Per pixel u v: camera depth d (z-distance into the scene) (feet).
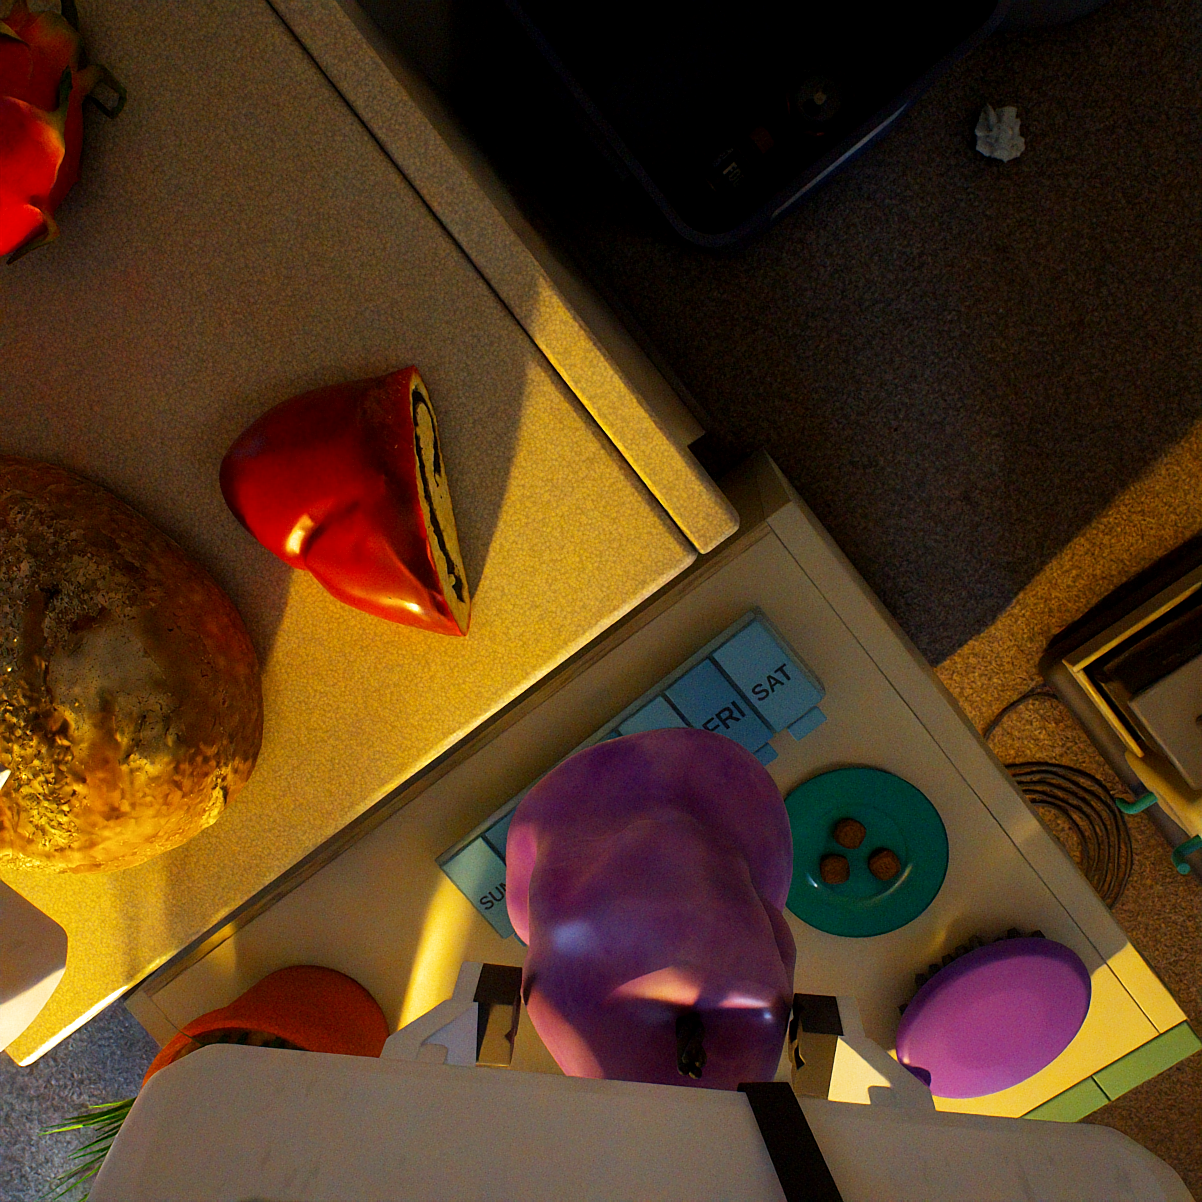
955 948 1.854
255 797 1.577
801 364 4.291
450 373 1.432
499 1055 0.864
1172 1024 1.844
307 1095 0.704
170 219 1.431
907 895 1.823
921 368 4.248
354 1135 0.677
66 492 1.375
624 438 1.425
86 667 1.310
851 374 4.279
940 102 4.061
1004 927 1.841
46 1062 5.268
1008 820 1.805
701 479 1.427
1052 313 4.161
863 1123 0.716
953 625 4.425
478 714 1.519
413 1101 0.706
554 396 1.424
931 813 1.792
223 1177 0.641
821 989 1.897
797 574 1.763
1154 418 4.196
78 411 1.493
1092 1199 0.670
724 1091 0.739
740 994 0.835
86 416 1.494
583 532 1.454
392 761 1.545
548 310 1.404
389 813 1.916
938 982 1.775
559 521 1.455
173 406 1.479
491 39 3.823
